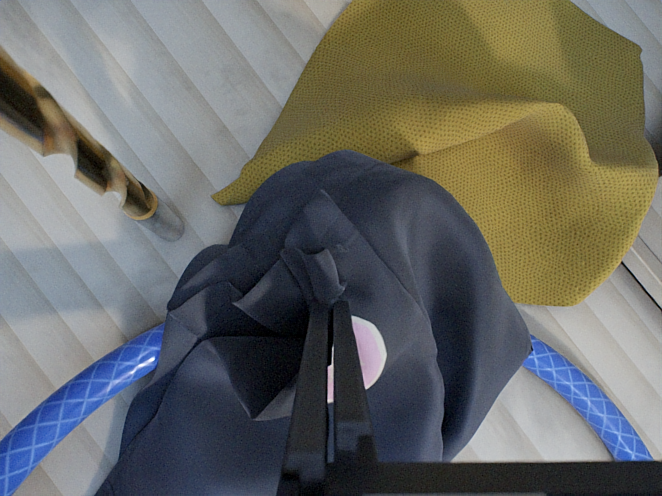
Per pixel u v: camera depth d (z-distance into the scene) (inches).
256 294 5.75
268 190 6.42
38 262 7.80
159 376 7.05
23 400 7.51
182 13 8.67
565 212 8.51
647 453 8.12
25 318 7.67
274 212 5.84
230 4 8.81
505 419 8.44
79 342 7.72
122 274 7.94
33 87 3.42
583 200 8.22
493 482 2.32
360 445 3.00
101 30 8.44
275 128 8.19
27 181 7.95
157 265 8.03
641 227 8.58
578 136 7.54
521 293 8.64
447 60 9.14
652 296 8.61
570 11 9.63
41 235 7.87
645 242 8.67
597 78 9.25
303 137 7.65
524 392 8.54
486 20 9.36
